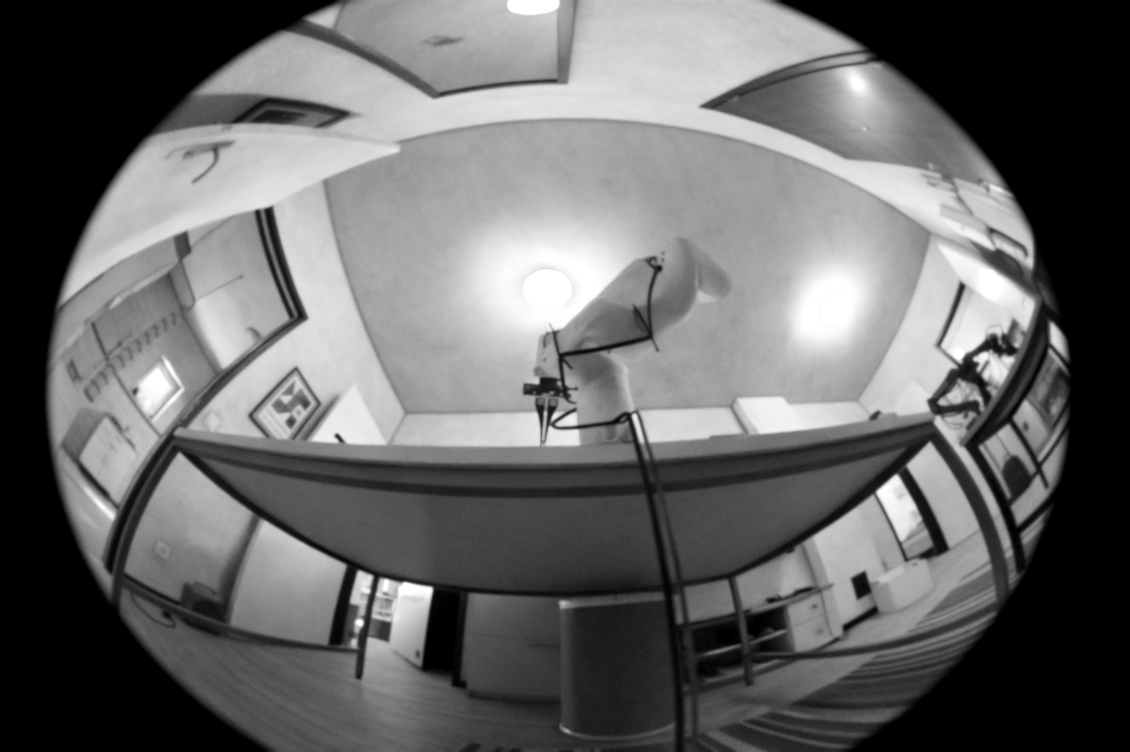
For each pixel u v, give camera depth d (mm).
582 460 337
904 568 823
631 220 1632
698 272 432
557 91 717
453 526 498
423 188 1429
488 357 2420
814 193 1264
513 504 416
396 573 1077
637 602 794
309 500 484
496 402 2786
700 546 637
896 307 1800
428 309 2089
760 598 1270
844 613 878
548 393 781
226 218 1154
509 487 321
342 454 348
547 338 744
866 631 547
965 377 523
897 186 643
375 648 1488
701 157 1255
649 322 467
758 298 1975
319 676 463
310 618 940
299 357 1456
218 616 354
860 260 1564
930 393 1586
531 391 777
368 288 1923
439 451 354
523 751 252
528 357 2423
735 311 2075
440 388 2660
